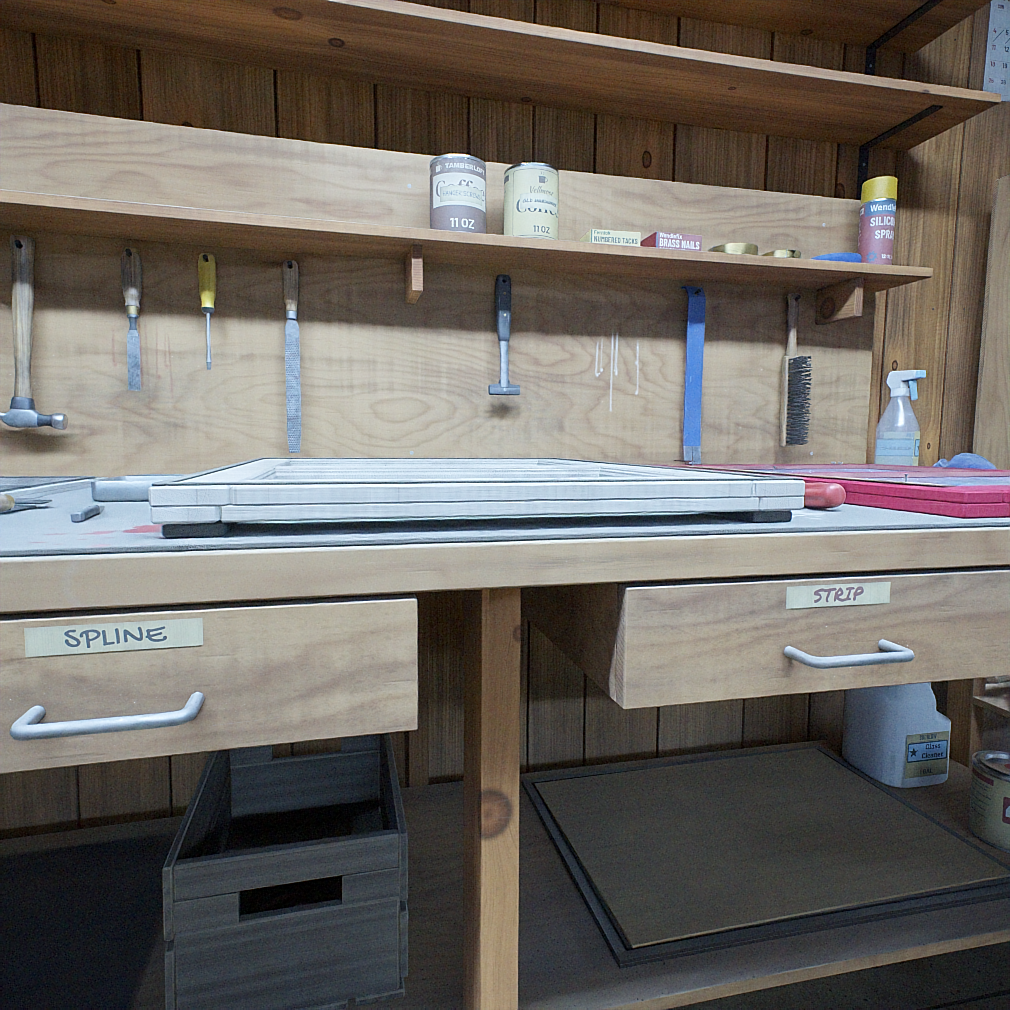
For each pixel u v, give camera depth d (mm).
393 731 533
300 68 1313
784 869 1032
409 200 1307
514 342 1382
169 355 1229
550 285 1389
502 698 626
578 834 1114
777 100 1424
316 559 506
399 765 1505
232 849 1080
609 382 1440
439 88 1378
